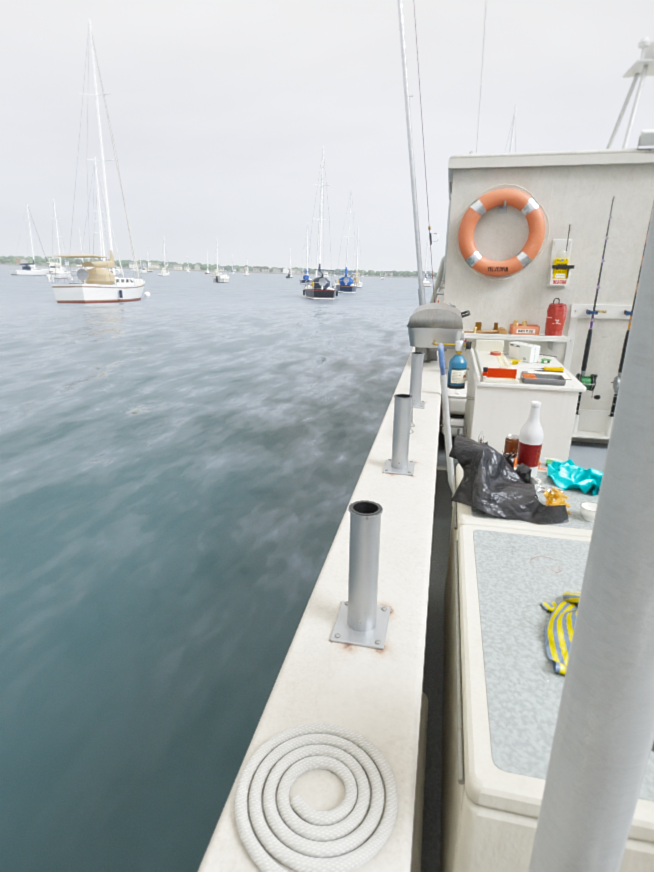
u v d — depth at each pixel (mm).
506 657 1077
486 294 4056
